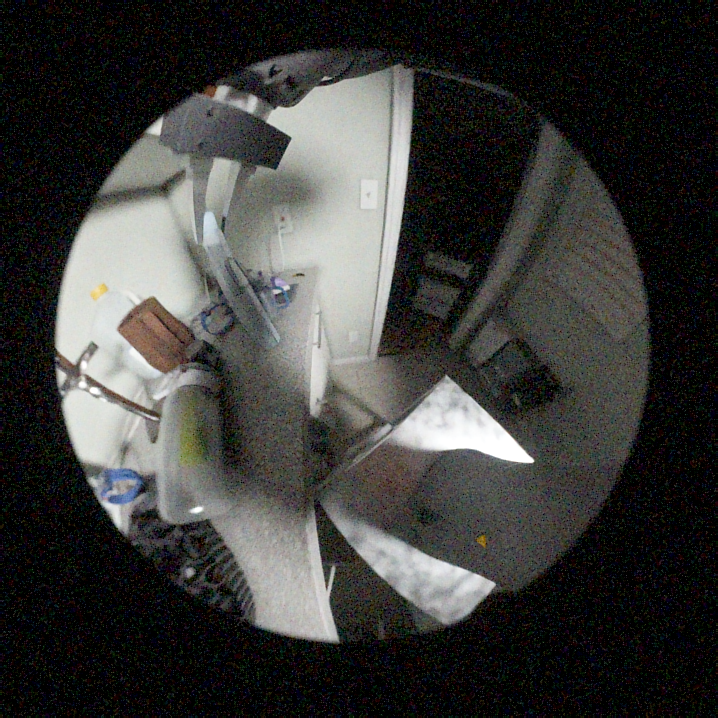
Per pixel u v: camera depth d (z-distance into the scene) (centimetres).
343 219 45.9
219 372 23.3
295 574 5.2
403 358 135.1
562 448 36.1
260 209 36.5
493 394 104.7
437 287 123.0
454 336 136.3
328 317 85.0
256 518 9.5
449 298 123.2
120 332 8.4
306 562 6.6
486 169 131.2
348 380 120.3
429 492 16.4
